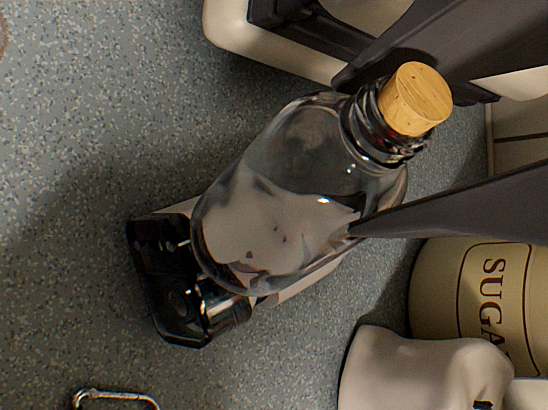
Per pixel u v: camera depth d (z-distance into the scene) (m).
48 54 0.220
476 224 0.127
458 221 0.130
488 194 0.127
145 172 0.251
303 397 0.299
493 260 0.376
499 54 0.169
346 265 0.350
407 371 0.310
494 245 0.387
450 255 0.394
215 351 0.260
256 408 0.271
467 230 0.128
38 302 0.195
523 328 0.348
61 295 0.204
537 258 0.364
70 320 0.205
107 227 0.229
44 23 0.221
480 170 0.505
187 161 0.272
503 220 0.123
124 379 0.218
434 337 0.376
